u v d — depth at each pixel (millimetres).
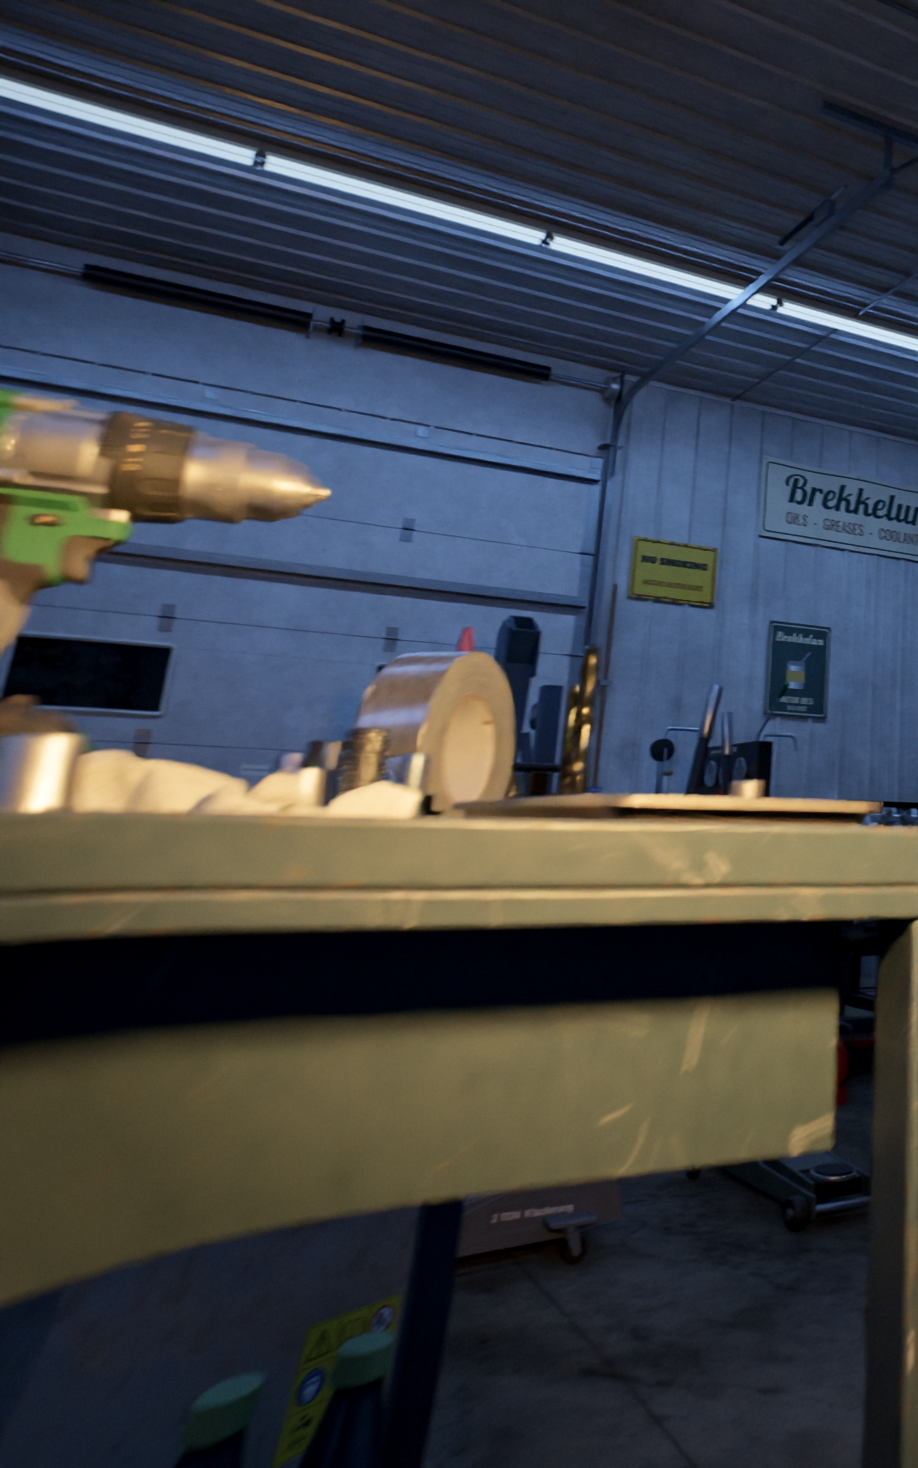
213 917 375
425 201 5441
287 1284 1787
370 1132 431
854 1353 2187
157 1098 402
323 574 6281
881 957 526
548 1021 471
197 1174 403
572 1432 1913
